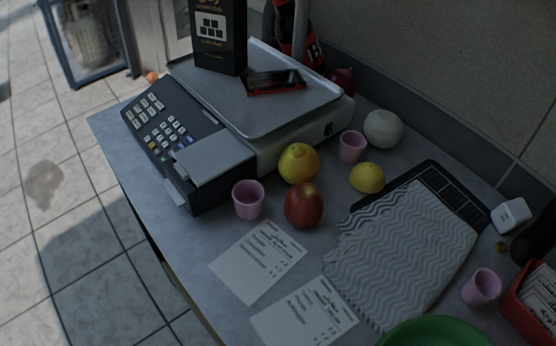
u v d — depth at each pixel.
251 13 0.960
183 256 0.445
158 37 2.159
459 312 0.397
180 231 0.473
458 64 0.539
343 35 0.729
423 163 0.591
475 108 0.553
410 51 0.611
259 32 0.977
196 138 0.531
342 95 0.562
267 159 0.516
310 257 0.455
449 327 0.332
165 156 0.526
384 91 0.718
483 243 0.475
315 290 0.420
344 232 0.480
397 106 0.709
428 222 0.488
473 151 0.598
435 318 0.330
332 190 0.541
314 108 0.529
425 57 0.590
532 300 0.342
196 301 0.402
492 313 0.392
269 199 0.523
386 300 0.405
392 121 0.577
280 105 0.549
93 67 2.279
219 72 0.613
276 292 0.417
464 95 0.560
